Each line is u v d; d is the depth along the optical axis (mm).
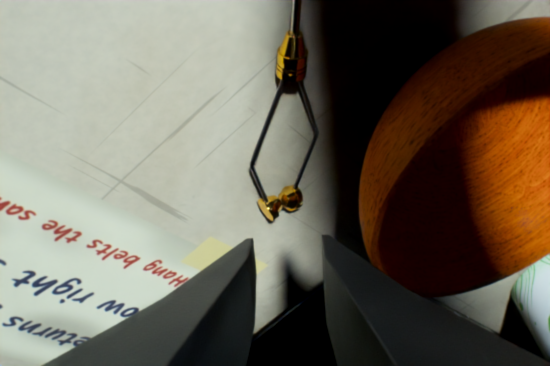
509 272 249
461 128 245
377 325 87
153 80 189
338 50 206
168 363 79
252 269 134
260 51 195
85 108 187
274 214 233
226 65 195
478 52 172
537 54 161
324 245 130
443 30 215
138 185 218
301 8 189
